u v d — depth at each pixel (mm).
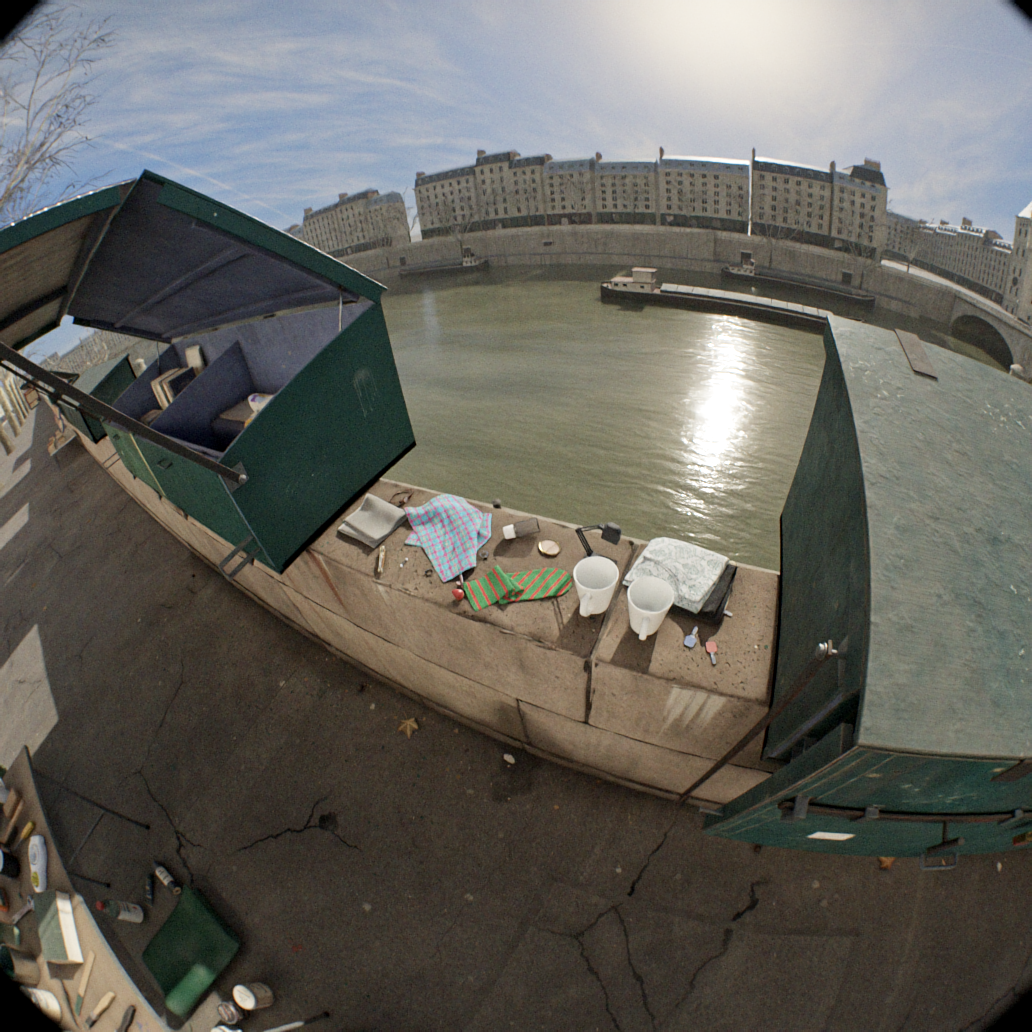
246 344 1530
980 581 300
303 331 1326
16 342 897
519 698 1077
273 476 946
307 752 1417
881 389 511
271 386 1634
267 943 733
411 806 1256
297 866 1020
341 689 1665
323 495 1119
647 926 841
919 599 322
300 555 1160
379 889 989
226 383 1550
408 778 1347
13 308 518
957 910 416
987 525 333
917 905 540
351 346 1081
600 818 1183
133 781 1149
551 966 764
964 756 210
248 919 795
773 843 594
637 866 1023
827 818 415
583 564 854
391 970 738
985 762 202
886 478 420
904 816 317
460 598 912
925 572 336
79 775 1064
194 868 906
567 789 1284
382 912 918
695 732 806
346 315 1196
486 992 690
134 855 850
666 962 721
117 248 646
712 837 1052
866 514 403
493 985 713
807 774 361
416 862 1082
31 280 458
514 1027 577
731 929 764
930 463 412
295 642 1873
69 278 675
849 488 478
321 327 1276
